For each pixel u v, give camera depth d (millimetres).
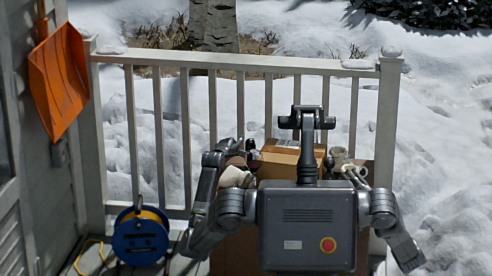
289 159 3198
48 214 3380
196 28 6017
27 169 3161
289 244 2271
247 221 2334
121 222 3511
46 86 3132
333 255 2275
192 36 6096
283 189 2277
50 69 3178
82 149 3623
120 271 3538
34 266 3125
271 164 3181
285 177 3190
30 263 3089
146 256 3495
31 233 3083
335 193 2276
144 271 3541
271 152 3249
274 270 2275
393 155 3476
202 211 2661
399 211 2415
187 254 2579
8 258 2912
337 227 2274
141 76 5421
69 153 3584
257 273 3233
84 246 3690
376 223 2350
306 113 2354
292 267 2273
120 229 3428
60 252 3561
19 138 2925
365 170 3310
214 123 3536
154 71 3469
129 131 3595
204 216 2656
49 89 3154
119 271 3538
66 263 3594
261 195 2272
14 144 2885
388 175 3516
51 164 3406
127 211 3523
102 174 3693
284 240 2271
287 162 3175
